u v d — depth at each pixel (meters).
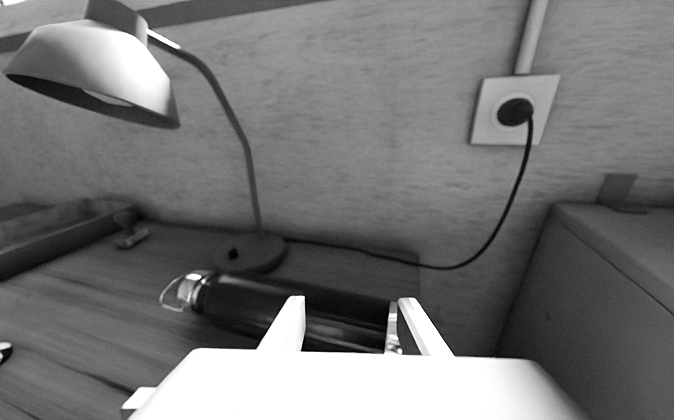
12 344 0.298
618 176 0.322
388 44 0.337
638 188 0.323
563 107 0.311
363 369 0.059
